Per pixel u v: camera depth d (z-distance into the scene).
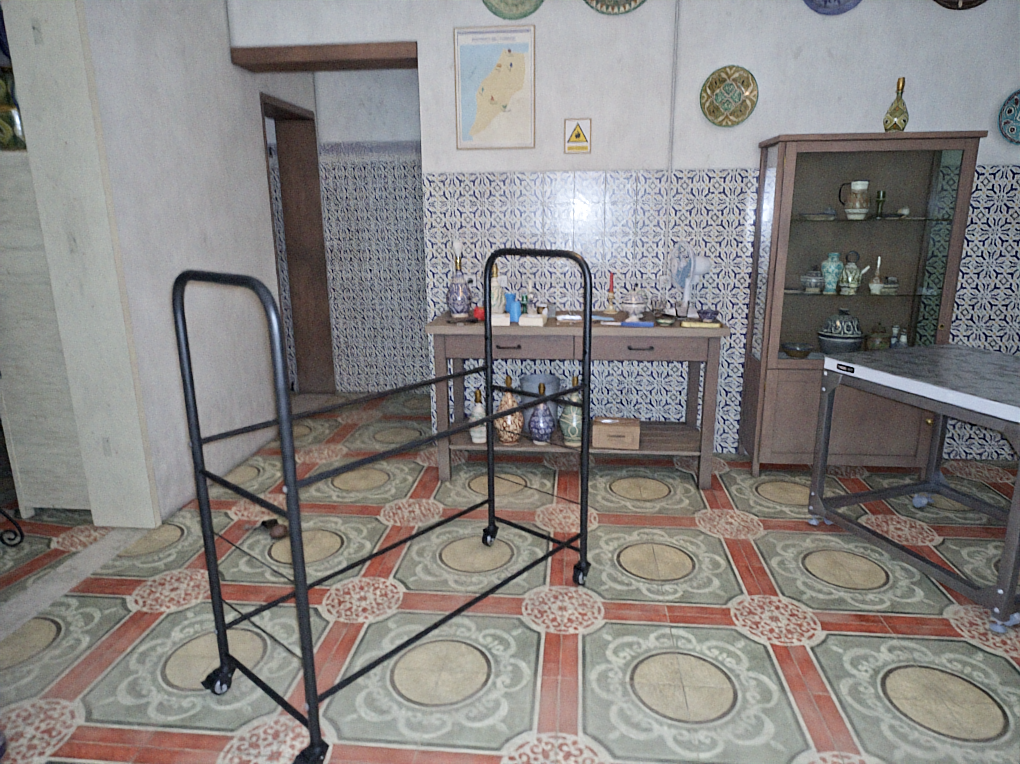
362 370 5.323
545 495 3.388
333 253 5.114
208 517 1.874
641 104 3.542
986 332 3.645
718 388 3.869
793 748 1.782
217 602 1.936
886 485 3.474
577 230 3.726
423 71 3.609
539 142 3.640
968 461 3.794
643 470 3.703
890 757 1.750
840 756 1.756
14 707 1.956
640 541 2.907
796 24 3.379
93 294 2.814
